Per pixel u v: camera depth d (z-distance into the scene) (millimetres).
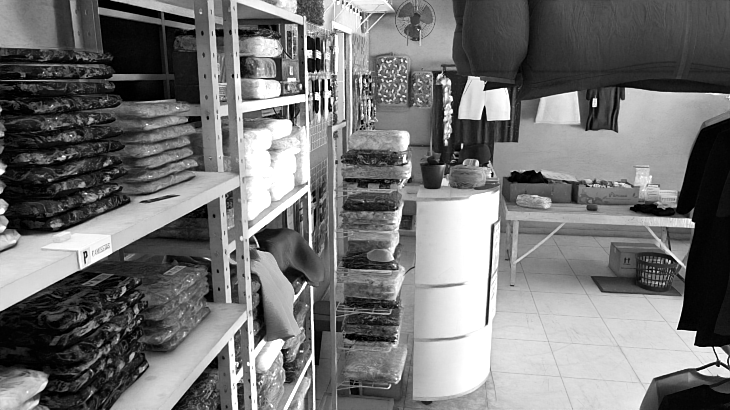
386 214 2378
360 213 2398
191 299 1307
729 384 1850
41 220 845
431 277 2753
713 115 5706
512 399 3069
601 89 5704
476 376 2994
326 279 4369
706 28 729
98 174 960
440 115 6082
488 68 789
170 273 1296
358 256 2502
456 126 6076
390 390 3031
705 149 1604
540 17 770
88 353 909
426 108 6080
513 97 5908
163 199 1076
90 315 928
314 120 3816
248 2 1578
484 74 796
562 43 760
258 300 1726
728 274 1558
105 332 964
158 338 1168
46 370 899
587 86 776
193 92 1432
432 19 5684
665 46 734
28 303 935
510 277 4690
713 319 1594
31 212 826
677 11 725
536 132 6012
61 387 899
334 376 2582
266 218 1798
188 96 1435
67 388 898
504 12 758
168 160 1178
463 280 2795
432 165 2805
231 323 1339
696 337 1627
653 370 3367
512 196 4853
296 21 2063
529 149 6063
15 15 1189
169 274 1290
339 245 5436
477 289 2861
